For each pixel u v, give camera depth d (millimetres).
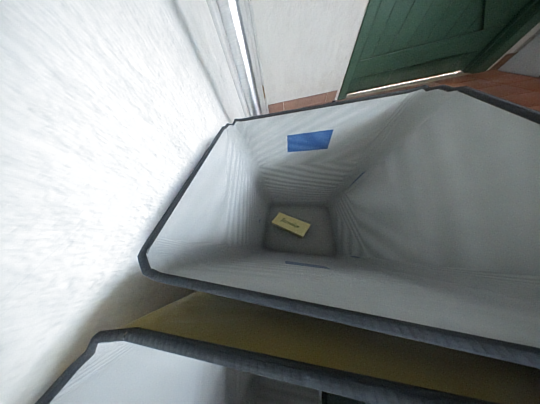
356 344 56
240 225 271
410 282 139
